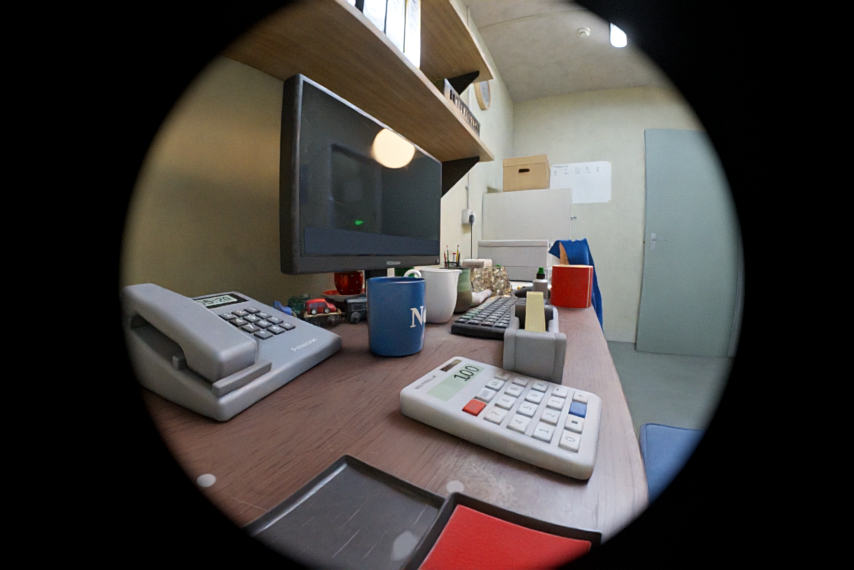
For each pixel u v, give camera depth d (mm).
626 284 2568
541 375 257
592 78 2318
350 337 420
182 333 199
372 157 570
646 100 2293
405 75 616
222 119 502
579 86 2482
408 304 336
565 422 179
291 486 137
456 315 578
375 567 92
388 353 339
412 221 726
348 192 516
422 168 757
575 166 2692
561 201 1793
